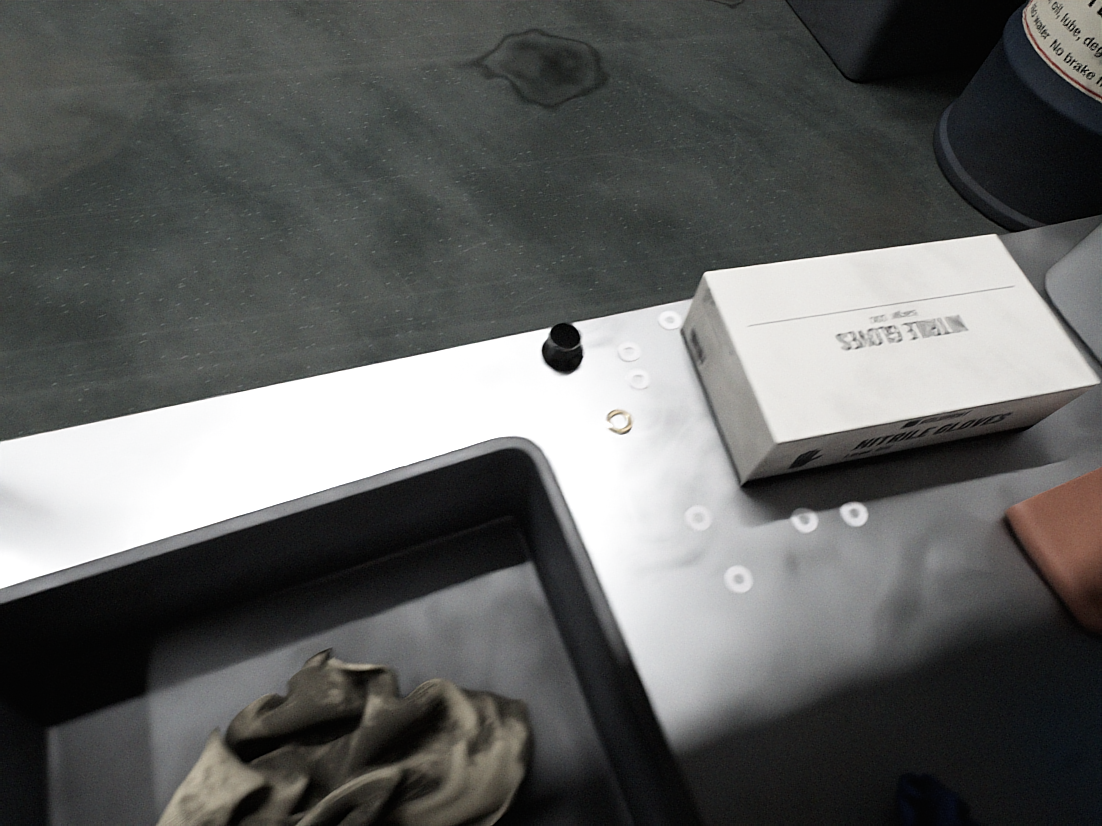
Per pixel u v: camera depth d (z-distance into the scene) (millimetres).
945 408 399
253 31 925
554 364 466
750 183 853
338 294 724
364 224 773
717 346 435
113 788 332
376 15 962
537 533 376
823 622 399
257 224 762
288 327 699
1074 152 751
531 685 369
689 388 470
